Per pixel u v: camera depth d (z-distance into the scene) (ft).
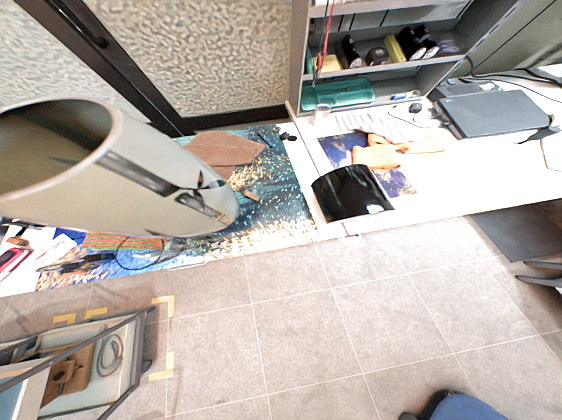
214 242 1.153
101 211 0.328
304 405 2.352
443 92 1.646
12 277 1.093
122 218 0.370
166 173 0.387
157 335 2.768
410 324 2.731
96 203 0.309
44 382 1.528
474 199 1.244
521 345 2.571
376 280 3.037
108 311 2.945
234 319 2.835
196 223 0.579
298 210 1.243
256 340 2.698
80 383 2.085
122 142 0.303
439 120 1.639
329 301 2.912
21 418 1.365
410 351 2.579
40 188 0.248
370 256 3.228
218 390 2.448
